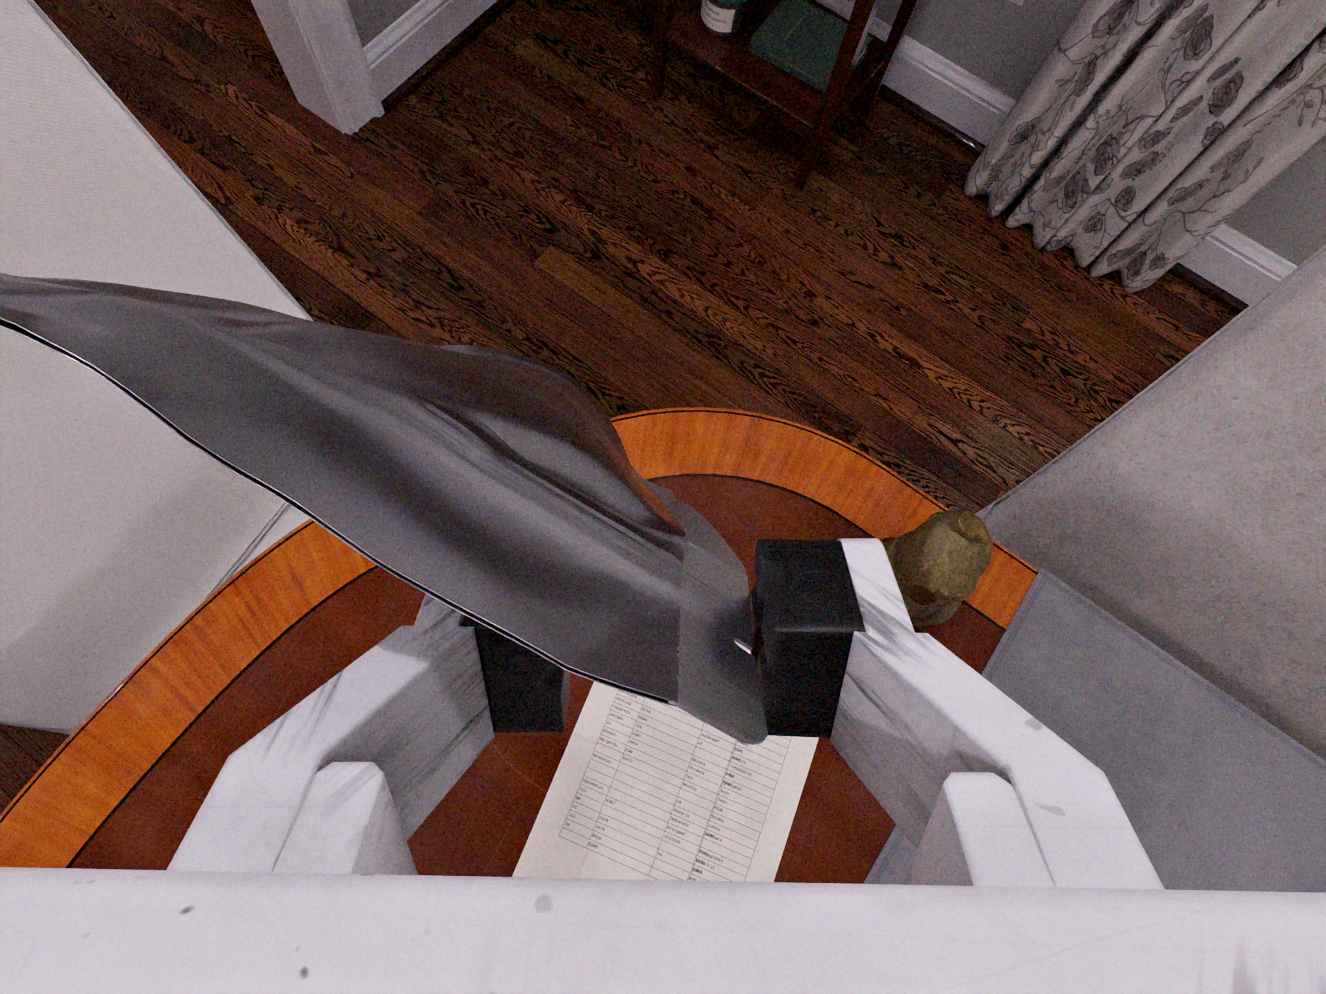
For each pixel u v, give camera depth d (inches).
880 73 64.08
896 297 62.20
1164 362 61.99
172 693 21.18
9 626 25.42
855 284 62.33
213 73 64.60
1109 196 58.47
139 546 28.28
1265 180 51.35
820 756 21.83
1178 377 26.63
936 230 64.59
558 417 5.12
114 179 22.66
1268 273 60.54
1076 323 62.60
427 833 20.51
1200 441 26.17
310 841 2.29
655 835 20.87
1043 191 60.33
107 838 19.96
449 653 3.00
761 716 2.87
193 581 31.18
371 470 3.00
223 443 2.60
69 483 25.14
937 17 61.46
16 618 25.50
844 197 65.02
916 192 65.71
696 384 58.48
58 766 20.42
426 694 2.94
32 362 22.76
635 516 4.36
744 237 63.04
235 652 21.64
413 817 3.12
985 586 23.77
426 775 3.11
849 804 21.48
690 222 63.14
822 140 59.51
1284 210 56.80
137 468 26.93
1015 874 2.21
